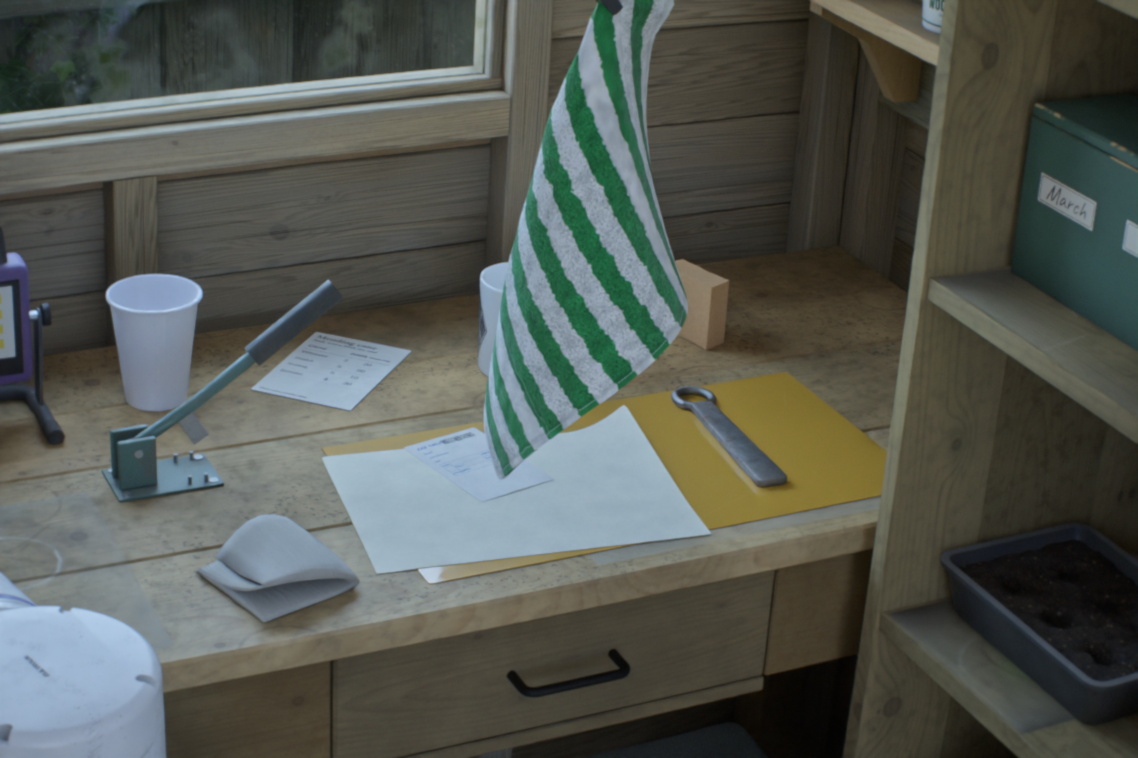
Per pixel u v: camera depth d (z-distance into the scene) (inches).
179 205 86.59
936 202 68.78
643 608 74.27
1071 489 77.10
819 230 98.98
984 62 67.30
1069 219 67.53
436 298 93.71
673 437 81.22
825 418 83.36
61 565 70.47
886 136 96.17
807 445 81.23
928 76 91.42
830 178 98.03
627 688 75.50
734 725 105.76
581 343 64.85
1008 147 69.16
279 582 68.18
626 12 63.07
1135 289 65.18
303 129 85.66
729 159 97.35
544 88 89.66
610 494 76.92
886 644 76.16
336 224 90.08
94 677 52.58
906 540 74.44
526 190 91.33
